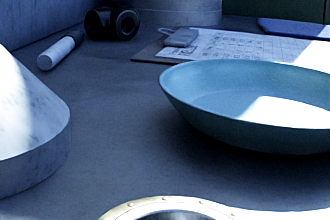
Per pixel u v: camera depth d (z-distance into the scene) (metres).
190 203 0.155
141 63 0.423
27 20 0.475
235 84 0.333
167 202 0.155
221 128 0.224
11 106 0.190
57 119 0.211
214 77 0.330
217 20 0.708
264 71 0.340
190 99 0.301
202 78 0.323
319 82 0.321
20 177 0.183
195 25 0.675
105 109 0.294
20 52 0.449
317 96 0.316
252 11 0.908
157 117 0.284
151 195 0.191
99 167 0.213
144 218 0.146
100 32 0.516
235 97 0.315
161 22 0.665
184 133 0.261
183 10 0.662
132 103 0.308
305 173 0.217
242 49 0.496
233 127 0.218
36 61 0.413
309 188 0.202
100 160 0.221
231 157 0.232
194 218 0.149
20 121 0.189
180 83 0.304
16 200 0.178
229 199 0.190
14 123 0.186
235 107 0.293
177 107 0.247
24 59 0.419
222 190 0.198
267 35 0.609
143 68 0.405
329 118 0.281
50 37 0.535
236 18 0.809
